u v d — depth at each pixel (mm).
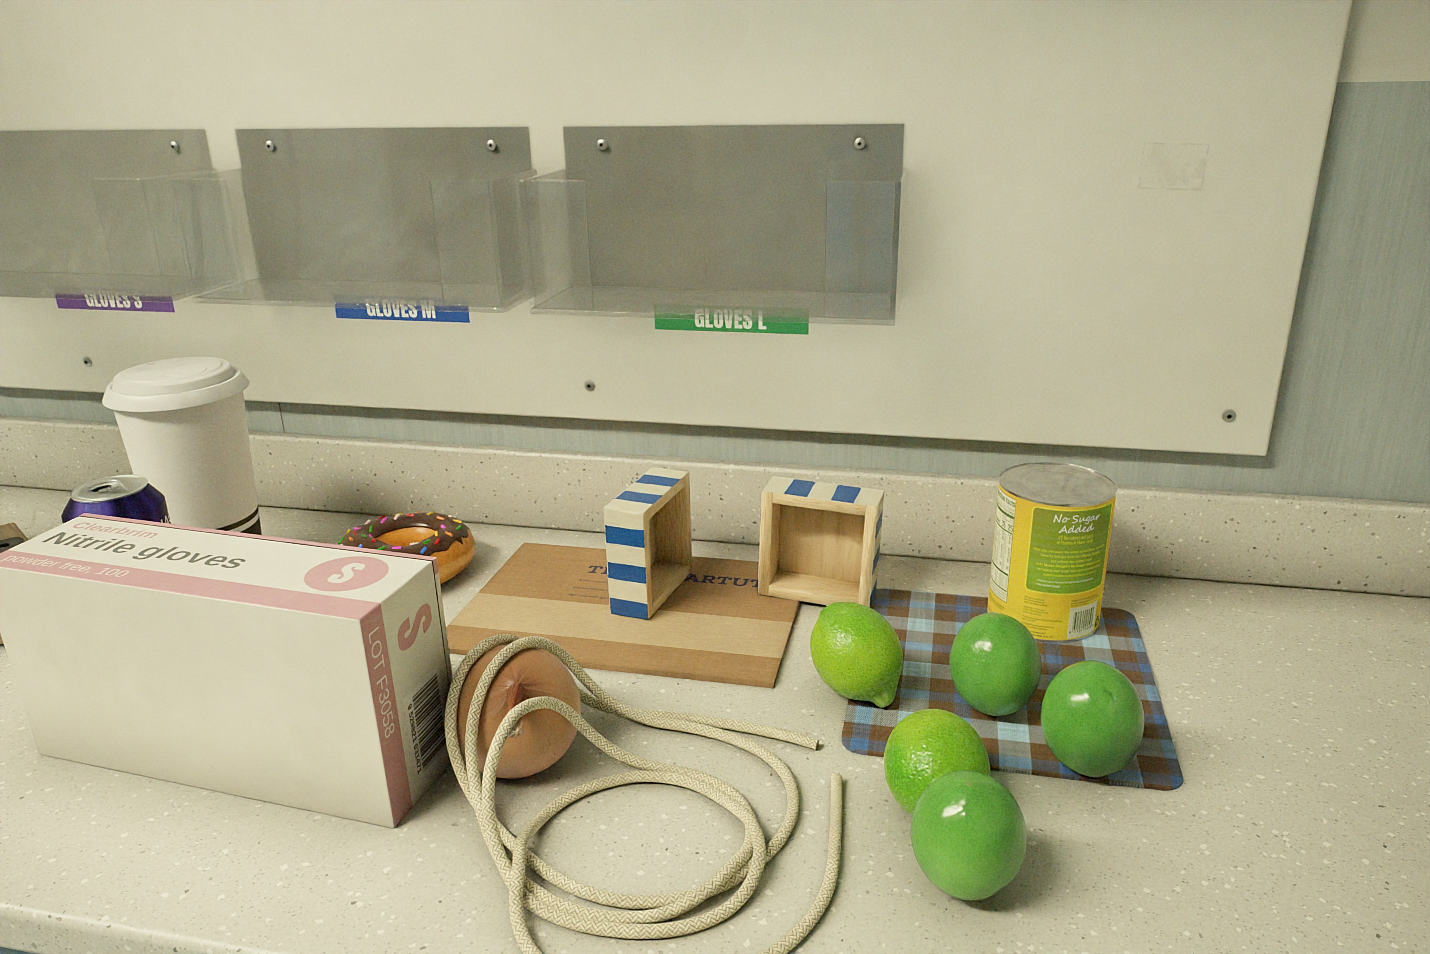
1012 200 716
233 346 898
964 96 698
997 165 710
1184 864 509
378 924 483
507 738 551
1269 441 749
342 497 926
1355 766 576
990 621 602
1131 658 680
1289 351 723
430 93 778
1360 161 672
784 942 461
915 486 803
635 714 619
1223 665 674
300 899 499
